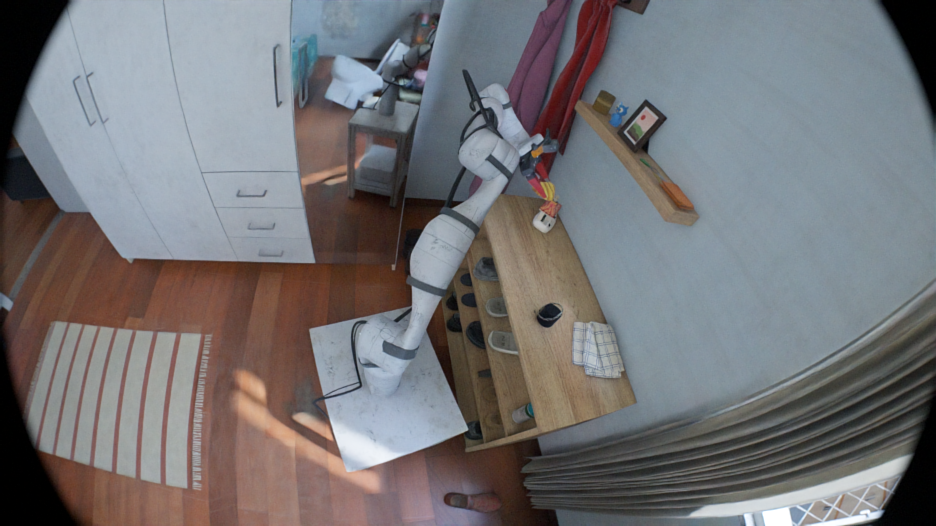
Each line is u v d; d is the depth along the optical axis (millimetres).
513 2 1123
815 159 325
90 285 915
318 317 1400
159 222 991
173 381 922
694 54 551
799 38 286
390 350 516
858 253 255
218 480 773
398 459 1106
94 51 351
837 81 242
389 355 517
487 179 584
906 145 146
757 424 353
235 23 555
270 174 1016
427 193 2022
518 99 1272
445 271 540
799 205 369
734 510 338
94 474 456
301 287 1467
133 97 551
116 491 483
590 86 970
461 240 543
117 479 518
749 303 478
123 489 510
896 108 148
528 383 724
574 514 925
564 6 931
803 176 354
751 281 476
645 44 699
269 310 1330
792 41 304
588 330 836
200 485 721
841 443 197
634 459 659
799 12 262
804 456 252
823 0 202
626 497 635
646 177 636
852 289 265
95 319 846
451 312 1592
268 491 838
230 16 532
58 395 516
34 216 819
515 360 1019
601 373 775
